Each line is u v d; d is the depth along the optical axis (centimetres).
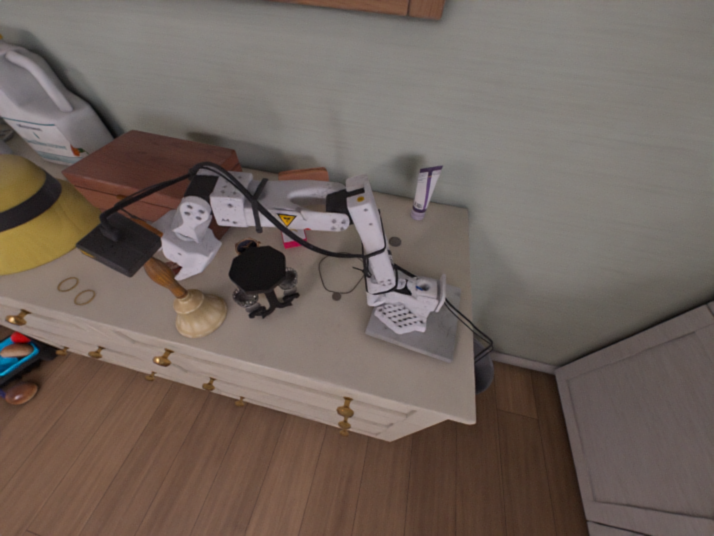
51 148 63.7
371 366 41.0
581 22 37.1
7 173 46.1
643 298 75.7
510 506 96.5
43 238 48.9
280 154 65.8
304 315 45.7
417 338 42.7
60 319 60.2
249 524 90.4
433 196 65.2
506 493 98.7
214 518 90.8
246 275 34.7
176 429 105.9
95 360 120.2
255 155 67.7
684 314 74.0
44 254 49.1
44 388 112.3
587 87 42.5
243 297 40.1
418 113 51.3
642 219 57.5
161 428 105.8
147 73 57.3
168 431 105.3
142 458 99.7
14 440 100.9
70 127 60.8
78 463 97.8
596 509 86.9
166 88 59.0
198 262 30.4
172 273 35.1
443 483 99.7
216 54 51.2
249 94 55.9
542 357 117.3
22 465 96.6
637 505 76.0
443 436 109.0
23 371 113.9
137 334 42.7
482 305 96.6
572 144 49.3
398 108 51.4
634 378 84.8
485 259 78.0
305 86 52.1
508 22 38.8
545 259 72.7
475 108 48.4
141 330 42.7
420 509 94.9
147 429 105.4
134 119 67.5
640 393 82.0
